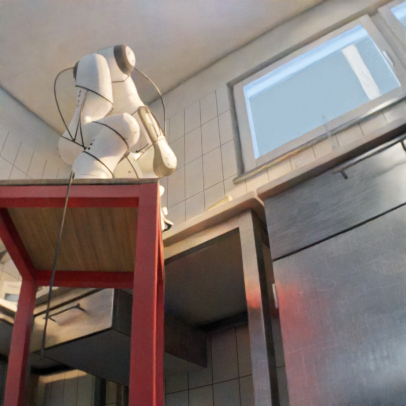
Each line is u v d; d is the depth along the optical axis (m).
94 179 0.936
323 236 0.993
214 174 2.315
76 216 1.012
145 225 0.864
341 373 0.795
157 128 1.554
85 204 0.924
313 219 1.035
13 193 0.906
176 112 2.869
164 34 2.736
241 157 2.359
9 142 2.844
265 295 1.045
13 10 2.490
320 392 0.799
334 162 1.071
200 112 2.697
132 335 0.718
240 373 1.615
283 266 1.020
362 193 0.984
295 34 2.532
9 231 0.993
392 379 0.722
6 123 2.881
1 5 2.447
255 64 2.614
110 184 0.933
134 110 1.522
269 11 2.619
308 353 0.864
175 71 2.965
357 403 0.739
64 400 2.114
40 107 3.133
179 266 1.410
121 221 1.031
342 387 0.777
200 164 2.429
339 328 0.851
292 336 0.909
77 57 2.828
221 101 2.623
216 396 1.619
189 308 1.641
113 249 1.119
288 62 2.470
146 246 0.833
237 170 2.233
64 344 1.430
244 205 1.188
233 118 2.522
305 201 1.078
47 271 1.185
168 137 2.769
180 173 2.498
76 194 0.910
